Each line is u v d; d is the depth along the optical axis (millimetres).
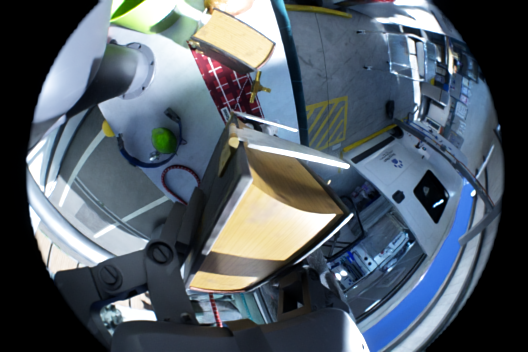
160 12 66
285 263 69
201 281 65
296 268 70
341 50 891
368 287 1492
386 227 2294
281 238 51
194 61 199
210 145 328
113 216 1617
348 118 1453
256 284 82
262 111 320
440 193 975
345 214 53
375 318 525
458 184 818
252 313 936
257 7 153
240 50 137
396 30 667
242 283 78
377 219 2084
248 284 81
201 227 50
